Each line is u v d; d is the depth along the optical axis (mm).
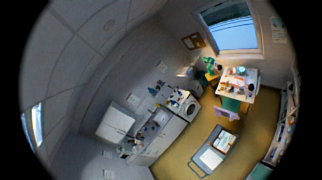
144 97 1958
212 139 857
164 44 1908
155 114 2073
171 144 2032
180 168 1312
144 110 2014
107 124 1341
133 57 1654
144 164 1694
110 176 802
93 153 1083
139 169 1507
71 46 299
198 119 1985
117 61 1396
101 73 1257
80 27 258
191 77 2549
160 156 1941
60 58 249
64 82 425
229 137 616
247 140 716
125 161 1543
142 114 2010
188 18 1167
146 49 1741
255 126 720
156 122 2025
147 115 2081
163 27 1786
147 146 1545
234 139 579
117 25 699
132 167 1457
